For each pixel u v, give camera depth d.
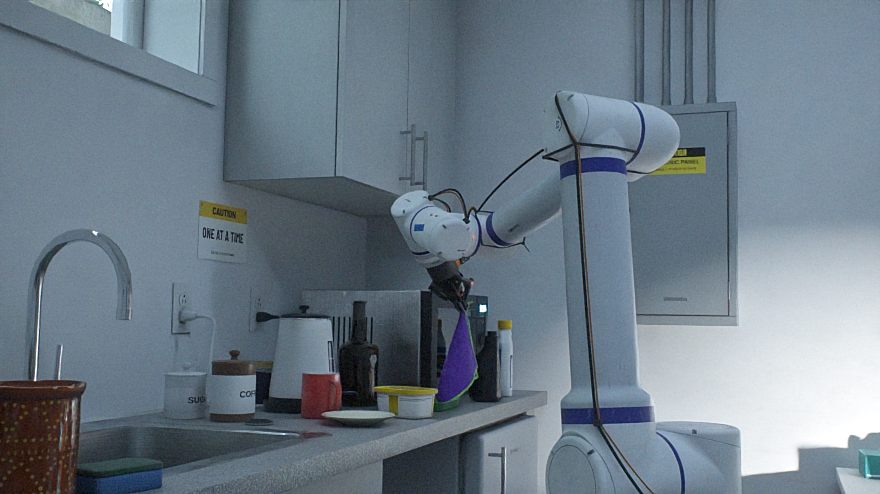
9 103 1.692
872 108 2.630
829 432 2.601
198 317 2.141
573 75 2.931
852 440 2.580
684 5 2.831
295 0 2.298
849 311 2.609
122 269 1.571
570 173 1.620
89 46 1.871
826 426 2.605
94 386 1.891
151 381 2.061
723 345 2.715
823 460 2.601
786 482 2.629
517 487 2.538
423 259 2.248
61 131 1.812
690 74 2.763
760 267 2.697
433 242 2.072
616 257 1.579
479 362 2.455
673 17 2.839
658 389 2.767
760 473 2.654
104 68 1.929
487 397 2.434
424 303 2.414
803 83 2.698
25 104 1.727
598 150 1.605
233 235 2.368
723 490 1.592
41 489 1.009
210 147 2.281
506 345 2.617
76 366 1.844
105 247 1.583
